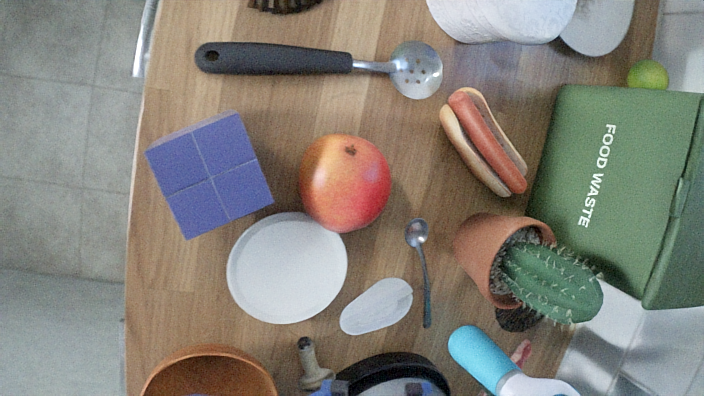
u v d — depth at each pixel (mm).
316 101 325
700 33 383
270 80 309
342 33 317
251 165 256
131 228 302
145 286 317
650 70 393
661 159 279
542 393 314
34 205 1036
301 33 307
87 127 1040
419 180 374
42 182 1030
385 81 339
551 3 266
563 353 535
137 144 288
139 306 319
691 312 374
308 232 345
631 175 306
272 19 297
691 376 355
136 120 1083
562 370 540
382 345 411
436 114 363
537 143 412
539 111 402
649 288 272
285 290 352
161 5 268
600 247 326
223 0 281
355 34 320
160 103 286
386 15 324
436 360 444
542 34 274
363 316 388
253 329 359
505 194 372
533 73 388
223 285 339
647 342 422
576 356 523
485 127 340
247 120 311
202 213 254
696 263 286
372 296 386
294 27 304
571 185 369
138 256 309
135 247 306
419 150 366
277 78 310
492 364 369
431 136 367
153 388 307
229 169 252
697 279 296
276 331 367
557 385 313
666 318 404
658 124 284
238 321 352
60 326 881
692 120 254
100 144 1065
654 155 286
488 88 374
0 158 969
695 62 393
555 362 534
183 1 272
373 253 378
